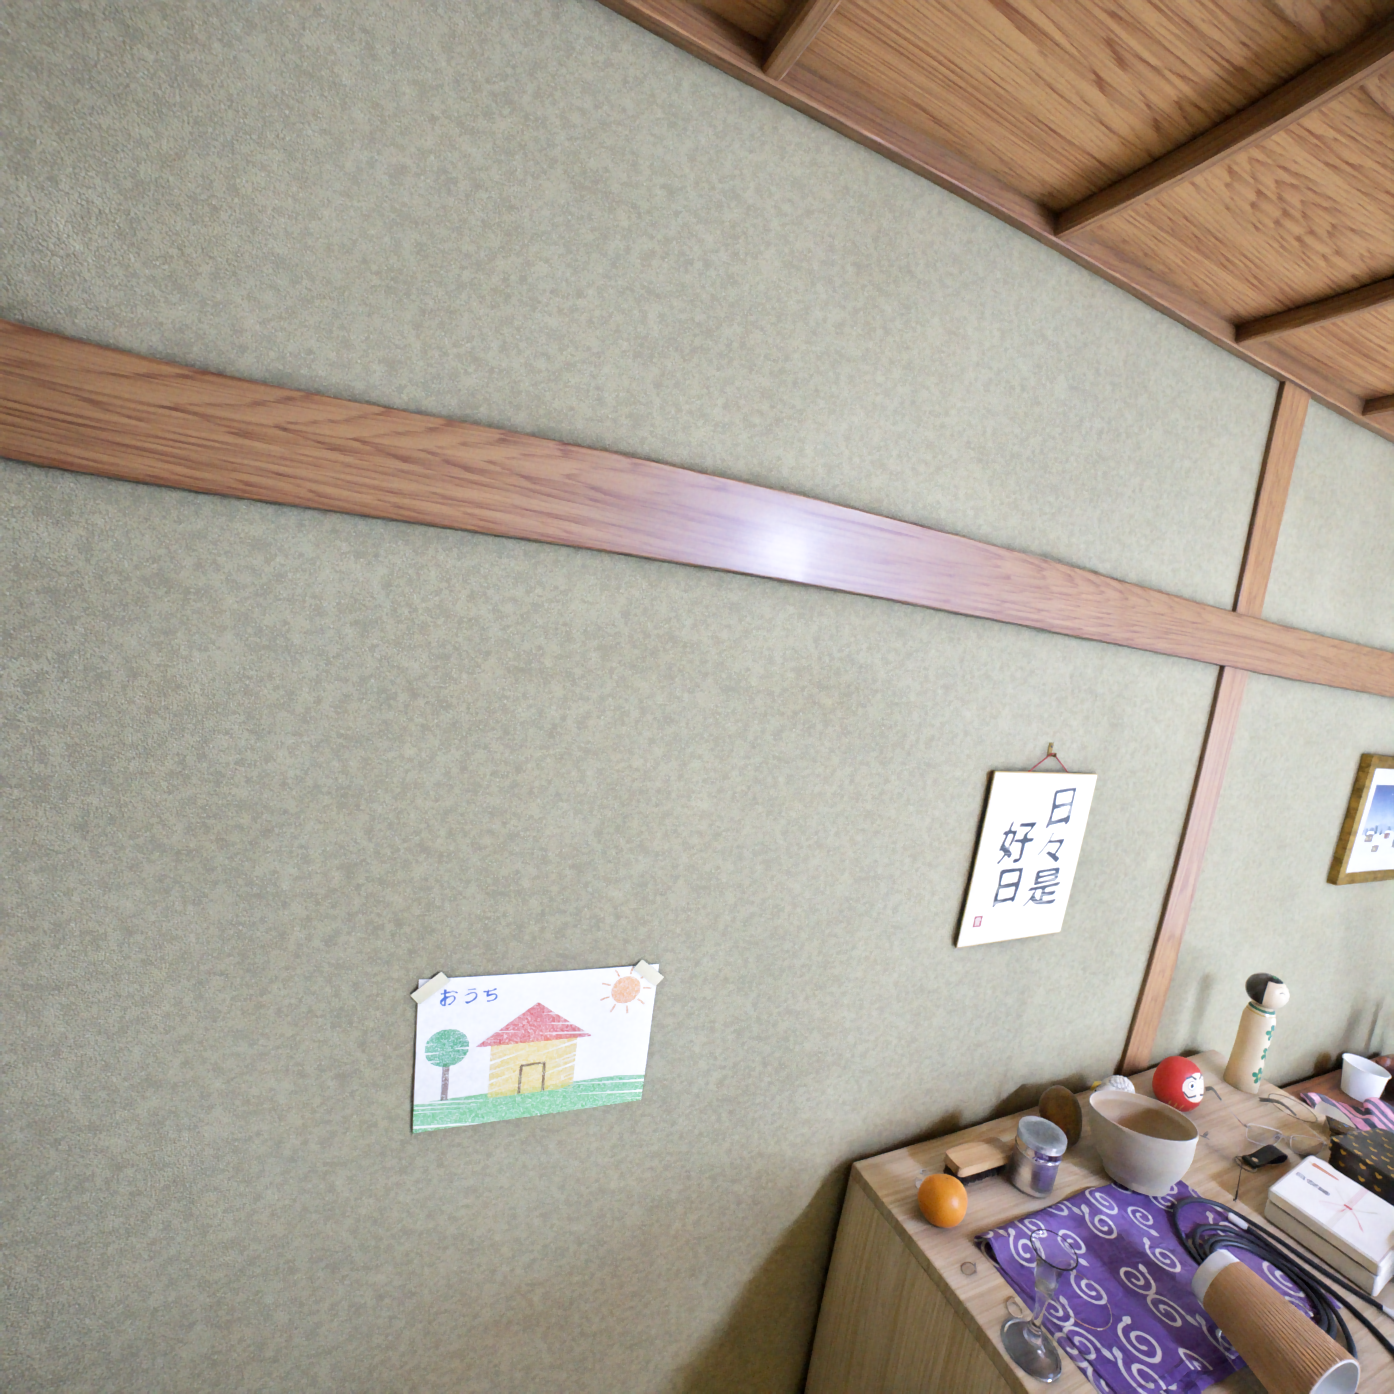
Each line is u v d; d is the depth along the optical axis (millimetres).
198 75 536
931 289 862
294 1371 762
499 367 670
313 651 646
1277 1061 1742
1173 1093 1276
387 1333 802
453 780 725
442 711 708
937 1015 1111
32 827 574
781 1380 1128
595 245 685
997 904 1107
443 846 732
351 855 693
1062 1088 1198
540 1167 851
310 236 582
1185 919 1379
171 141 535
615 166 677
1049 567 1004
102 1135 639
